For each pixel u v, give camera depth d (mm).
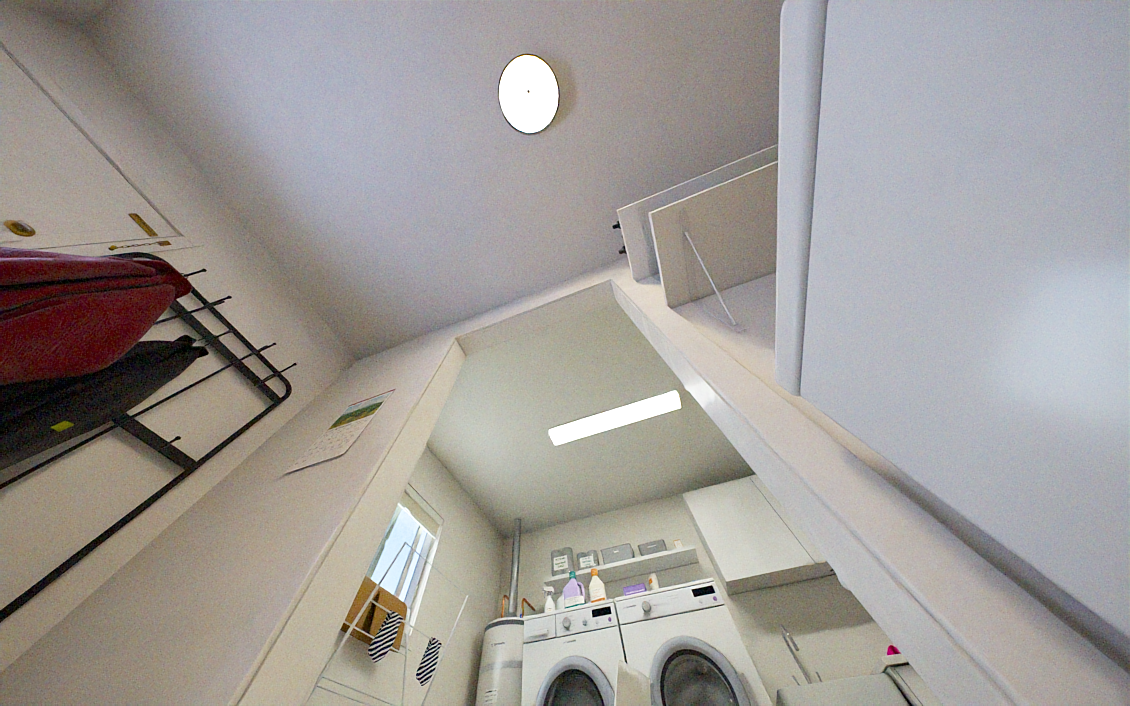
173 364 1143
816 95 293
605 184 1727
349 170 1650
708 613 1782
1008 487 246
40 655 758
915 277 259
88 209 1181
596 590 2179
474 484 3012
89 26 1344
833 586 2207
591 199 1764
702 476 3075
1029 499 235
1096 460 195
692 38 1433
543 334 2197
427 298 2030
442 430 2634
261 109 1508
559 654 1874
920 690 1406
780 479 512
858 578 395
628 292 1348
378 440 1032
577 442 2766
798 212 354
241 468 1310
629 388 2474
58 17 1284
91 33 1356
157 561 927
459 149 1620
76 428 899
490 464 2874
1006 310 212
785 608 2202
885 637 1930
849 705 1448
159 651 631
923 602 310
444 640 2153
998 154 191
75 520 928
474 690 2266
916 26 207
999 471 248
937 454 293
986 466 256
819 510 429
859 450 463
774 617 2184
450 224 1805
